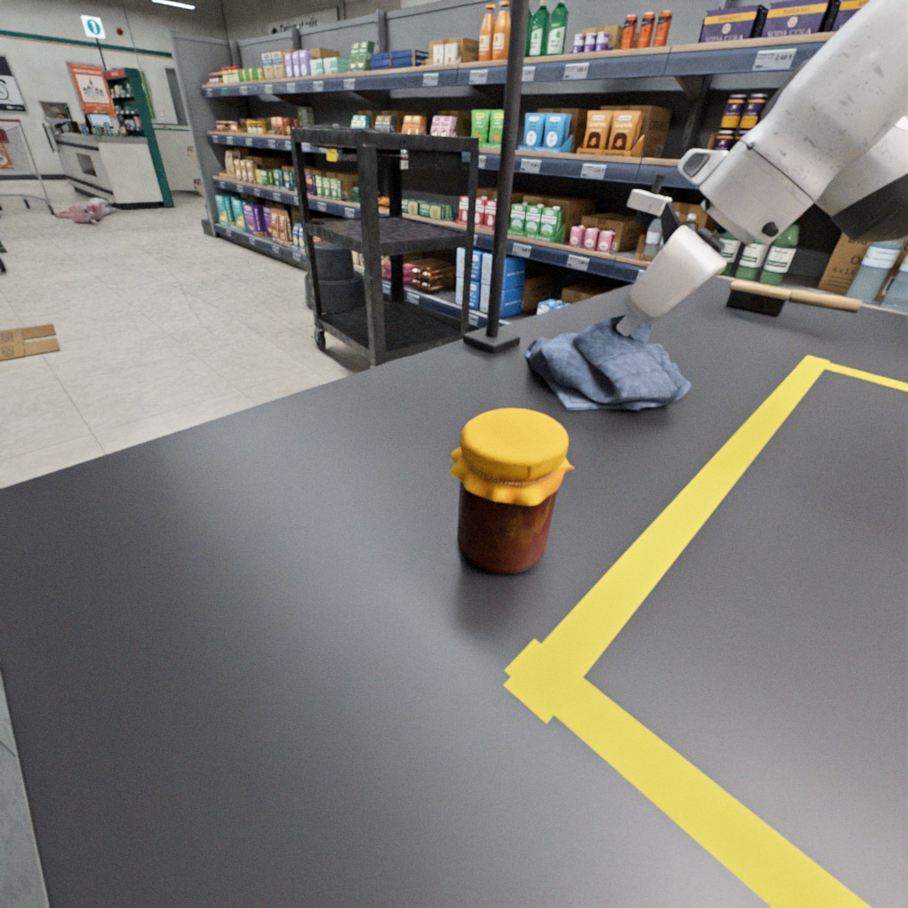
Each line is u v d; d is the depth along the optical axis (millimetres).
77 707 234
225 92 4315
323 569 314
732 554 341
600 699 248
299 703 240
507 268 2667
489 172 3000
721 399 554
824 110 365
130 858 187
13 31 8557
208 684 246
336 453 428
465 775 216
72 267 3982
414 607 292
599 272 2309
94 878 181
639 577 319
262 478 393
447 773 216
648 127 2135
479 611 291
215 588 297
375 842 194
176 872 184
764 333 765
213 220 5184
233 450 426
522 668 260
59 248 4551
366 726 232
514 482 273
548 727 235
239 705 238
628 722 238
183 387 2238
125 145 6389
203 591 295
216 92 4434
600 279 2883
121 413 2015
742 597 309
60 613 278
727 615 296
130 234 5265
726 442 473
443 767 218
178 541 330
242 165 4570
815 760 227
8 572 301
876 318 863
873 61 343
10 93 8829
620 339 546
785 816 207
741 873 190
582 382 526
